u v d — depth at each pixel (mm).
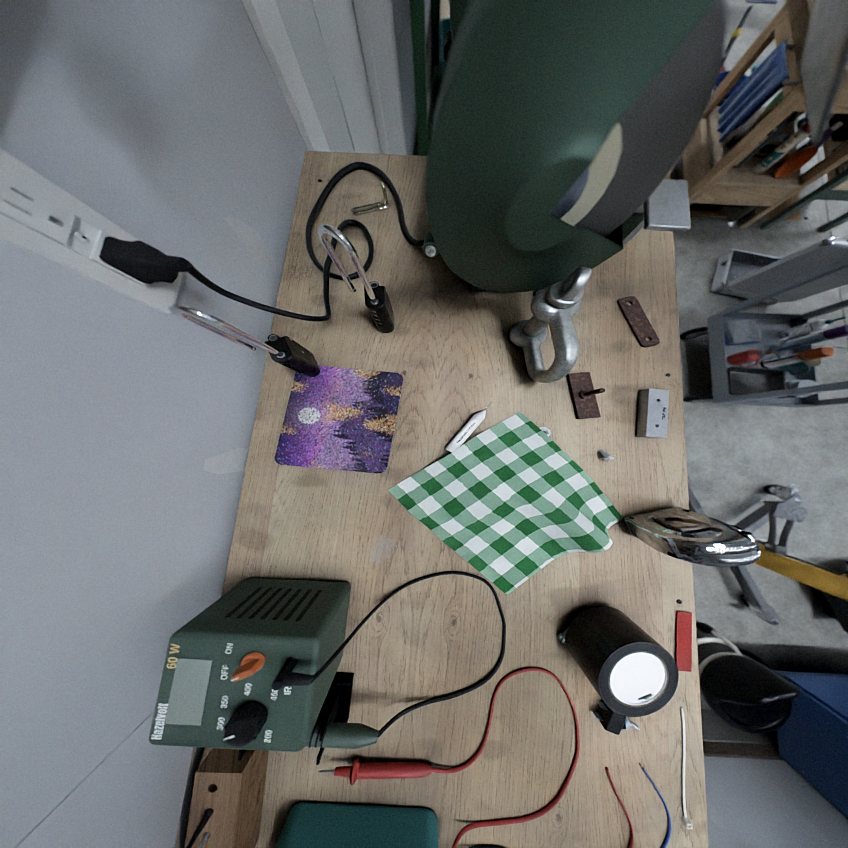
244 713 168
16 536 136
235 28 238
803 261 981
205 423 241
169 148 192
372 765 231
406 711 233
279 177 314
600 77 93
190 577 239
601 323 302
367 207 321
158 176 186
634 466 278
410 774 228
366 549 264
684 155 1243
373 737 209
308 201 324
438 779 236
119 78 161
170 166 194
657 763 238
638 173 134
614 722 230
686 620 254
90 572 167
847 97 831
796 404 997
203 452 242
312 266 310
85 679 169
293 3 415
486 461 276
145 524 197
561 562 263
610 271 312
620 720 230
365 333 298
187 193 207
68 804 165
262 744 173
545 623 255
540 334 277
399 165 332
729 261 1241
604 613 242
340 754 238
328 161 332
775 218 1283
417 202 324
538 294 217
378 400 283
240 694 177
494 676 248
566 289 193
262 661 178
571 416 285
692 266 1310
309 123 348
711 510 1137
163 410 203
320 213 321
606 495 273
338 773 226
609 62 90
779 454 1174
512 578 259
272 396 287
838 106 853
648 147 122
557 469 275
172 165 195
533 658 251
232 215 251
